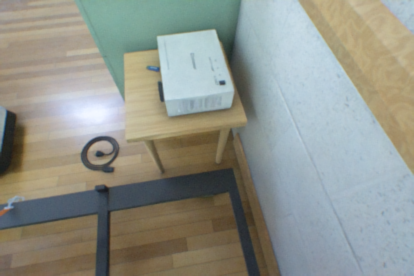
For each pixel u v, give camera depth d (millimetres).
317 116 457
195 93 639
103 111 1297
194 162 1139
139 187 903
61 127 1248
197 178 919
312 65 448
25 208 868
